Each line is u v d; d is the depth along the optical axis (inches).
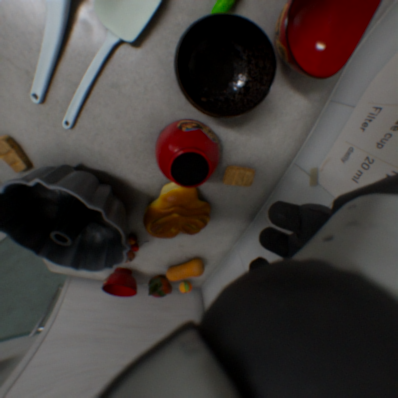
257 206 15.61
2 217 7.99
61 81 7.15
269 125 10.87
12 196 8.28
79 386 11.95
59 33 5.74
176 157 8.42
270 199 15.06
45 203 11.33
